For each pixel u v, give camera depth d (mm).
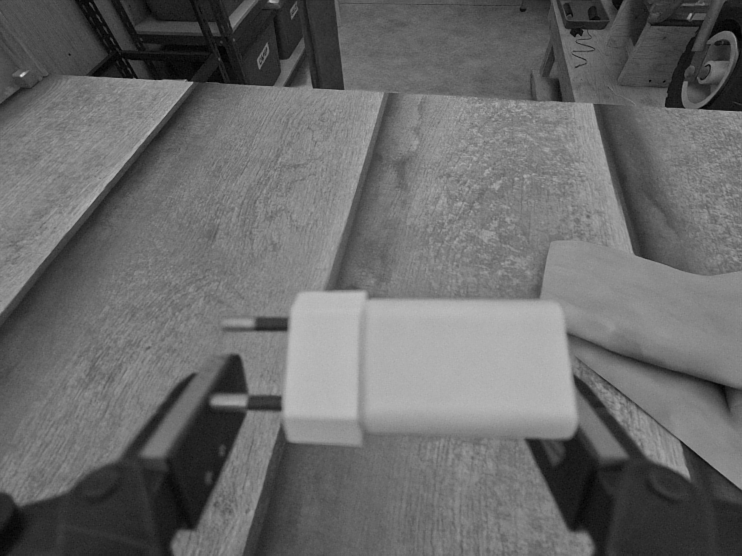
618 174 373
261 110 470
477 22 2575
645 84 1258
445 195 369
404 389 72
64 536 55
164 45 1745
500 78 2161
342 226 353
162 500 69
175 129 456
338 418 76
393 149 413
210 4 1372
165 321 304
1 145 456
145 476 66
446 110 449
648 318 244
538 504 221
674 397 242
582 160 387
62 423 262
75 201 392
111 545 54
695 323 240
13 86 525
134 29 1502
